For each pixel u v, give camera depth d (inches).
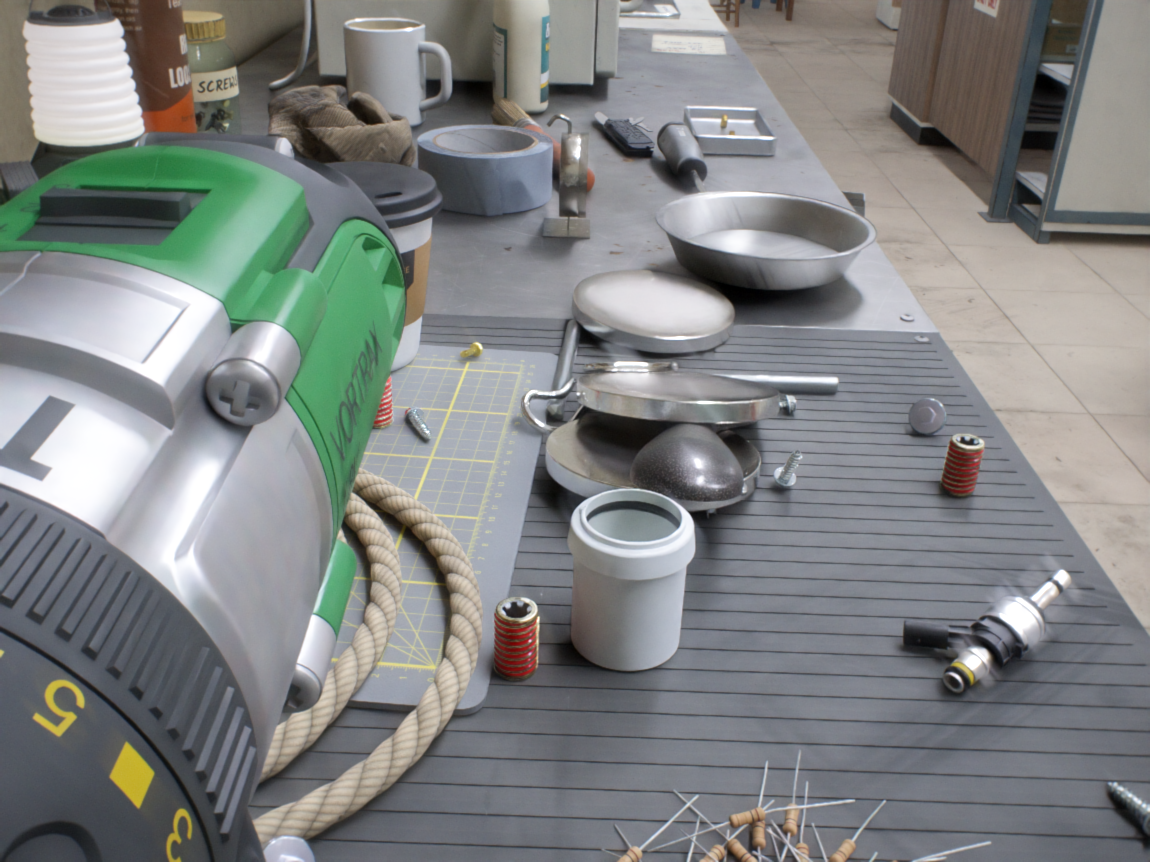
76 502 3.53
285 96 38.31
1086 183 141.65
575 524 15.72
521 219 34.75
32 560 3.20
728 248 31.32
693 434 19.06
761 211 32.80
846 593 17.95
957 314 123.24
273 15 62.57
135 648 3.31
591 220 34.88
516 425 22.38
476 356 25.17
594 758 14.58
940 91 180.54
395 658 16.00
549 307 28.40
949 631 16.46
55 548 3.32
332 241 6.36
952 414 23.72
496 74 47.53
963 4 171.09
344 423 5.52
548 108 48.78
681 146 38.89
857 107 217.67
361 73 43.32
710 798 14.07
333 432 5.31
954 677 15.75
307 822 13.00
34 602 3.12
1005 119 152.55
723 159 41.99
